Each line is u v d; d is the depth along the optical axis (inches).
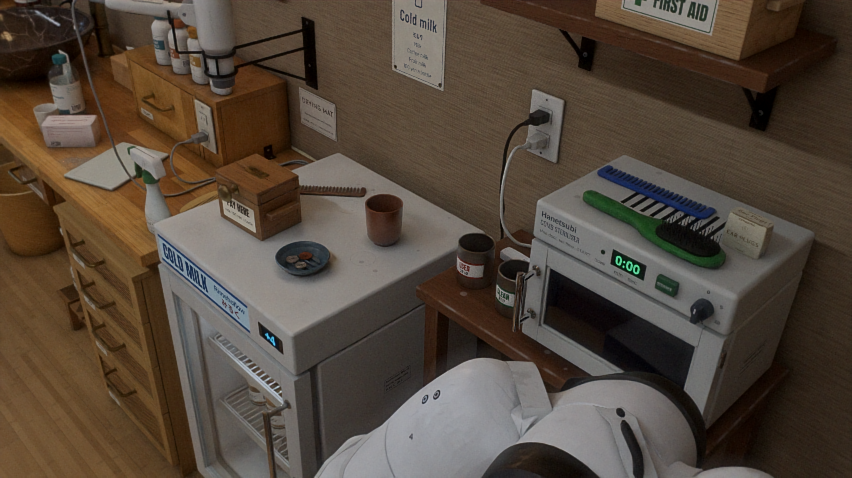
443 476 24.22
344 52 69.40
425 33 61.09
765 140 44.52
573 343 46.78
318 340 52.91
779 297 42.33
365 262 57.87
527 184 59.21
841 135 41.42
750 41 36.46
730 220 40.22
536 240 45.77
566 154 55.40
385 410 62.04
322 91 74.00
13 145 80.42
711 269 39.18
